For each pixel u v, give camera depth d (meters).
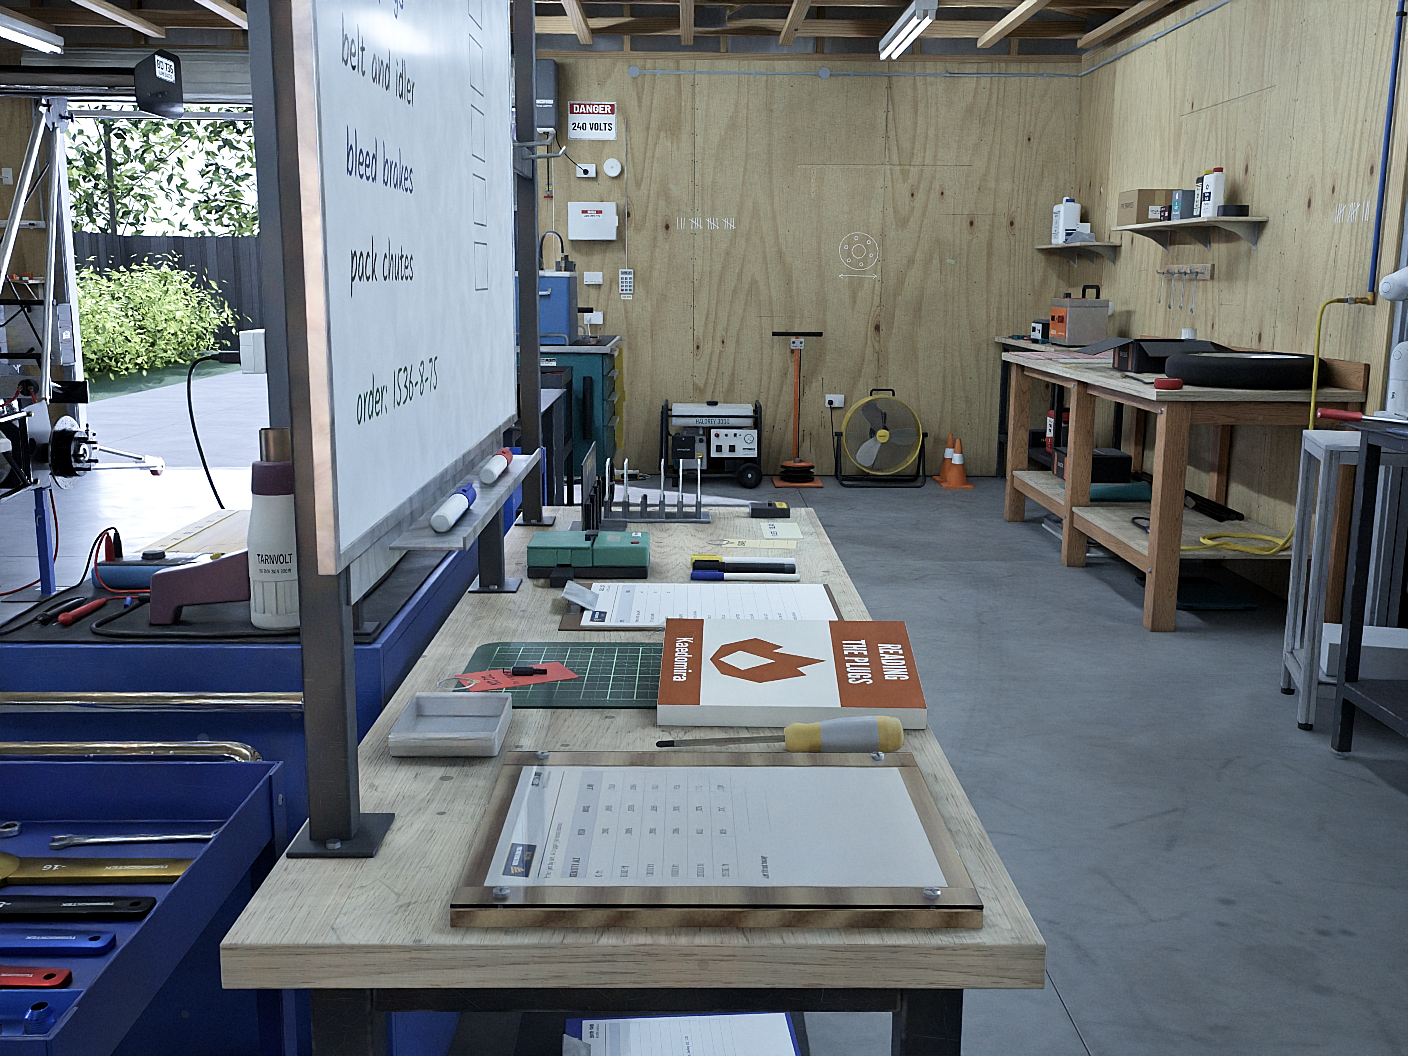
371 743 1.155
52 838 1.183
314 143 0.807
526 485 2.157
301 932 0.825
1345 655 3.662
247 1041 1.624
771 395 8.731
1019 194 8.520
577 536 1.840
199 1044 1.623
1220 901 2.859
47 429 5.367
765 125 8.424
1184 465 4.901
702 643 1.303
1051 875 2.972
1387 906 2.847
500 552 1.708
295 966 0.814
